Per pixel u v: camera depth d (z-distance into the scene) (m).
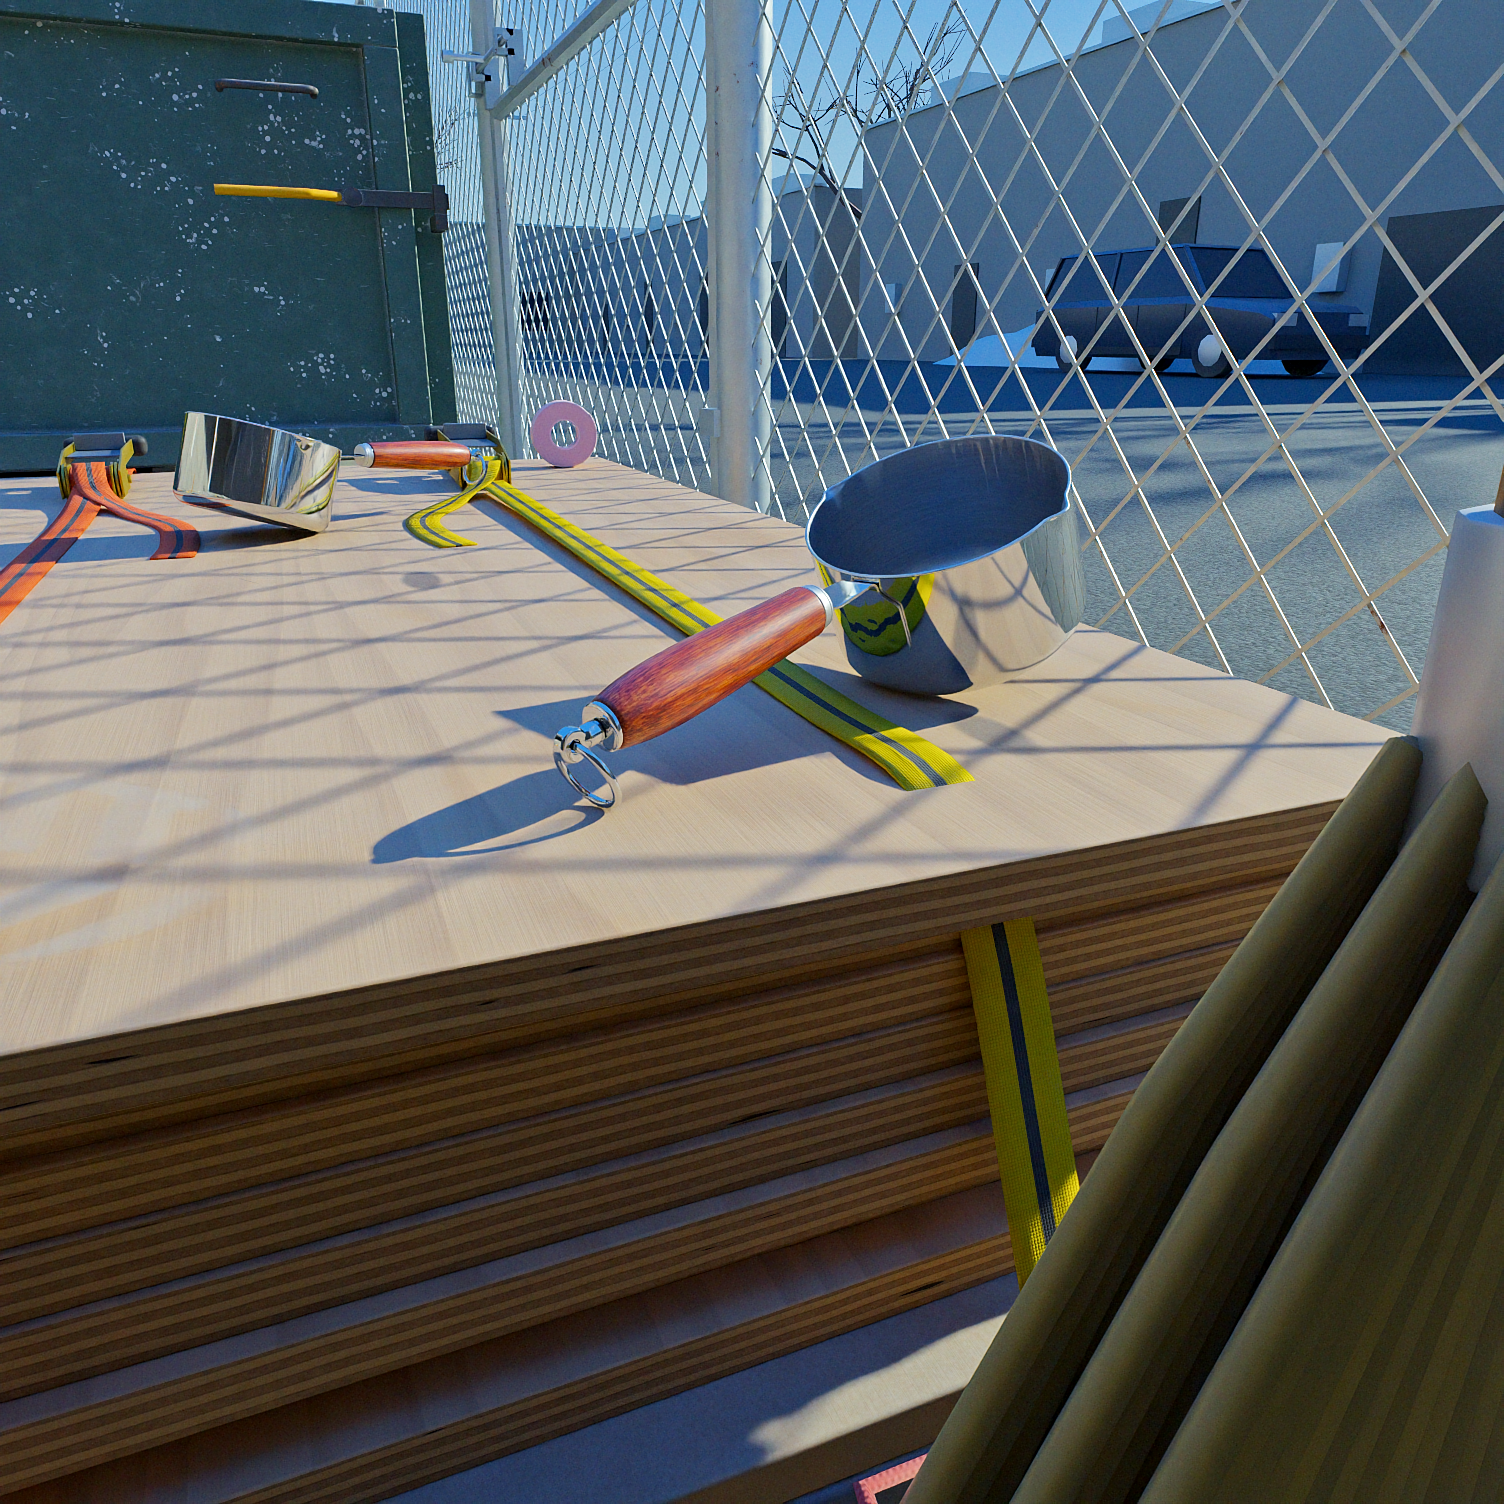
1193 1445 0.135
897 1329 0.334
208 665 0.472
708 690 0.335
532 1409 0.294
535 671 0.464
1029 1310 0.161
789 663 0.466
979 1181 0.339
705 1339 0.310
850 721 0.396
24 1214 0.240
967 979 0.326
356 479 1.113
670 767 0.359
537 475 1.148
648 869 0.290
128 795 0.337
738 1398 0.312
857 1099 0.319
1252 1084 0.147
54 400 2.642
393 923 0.263
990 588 0.391
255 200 2.671
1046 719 0.405
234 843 0.304
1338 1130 0.147
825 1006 0.308
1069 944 0.338
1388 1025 0.145
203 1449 0.278
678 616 0.542
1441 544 0.628
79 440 1.015
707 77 1.445
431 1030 0.247
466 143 3.056
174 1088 0.229
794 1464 0.299
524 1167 0.284
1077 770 0.357
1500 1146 0.139
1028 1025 0.325
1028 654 0.412
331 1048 0.240
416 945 0.253
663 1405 0.310
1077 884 0.307
